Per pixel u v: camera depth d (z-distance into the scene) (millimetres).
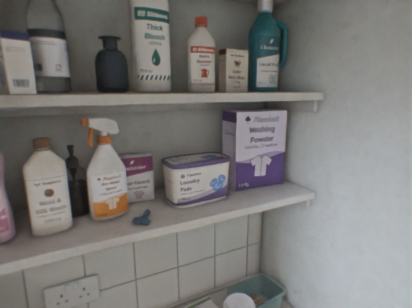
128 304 970
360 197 776
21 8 690
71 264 854
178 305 1065
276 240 1120
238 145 883
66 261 845
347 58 767
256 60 854
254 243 1198
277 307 1019
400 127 666
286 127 1004
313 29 856
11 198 757
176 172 752
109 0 773
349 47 759
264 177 951
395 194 692
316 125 885
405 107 652
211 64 753
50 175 614
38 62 572
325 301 927
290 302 1083
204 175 790
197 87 751
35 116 745
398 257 702
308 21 870
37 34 559
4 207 598
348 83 772
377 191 732
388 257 725
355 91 757
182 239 1021
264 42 838
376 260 754
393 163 689
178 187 764
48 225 630
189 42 733
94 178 678
